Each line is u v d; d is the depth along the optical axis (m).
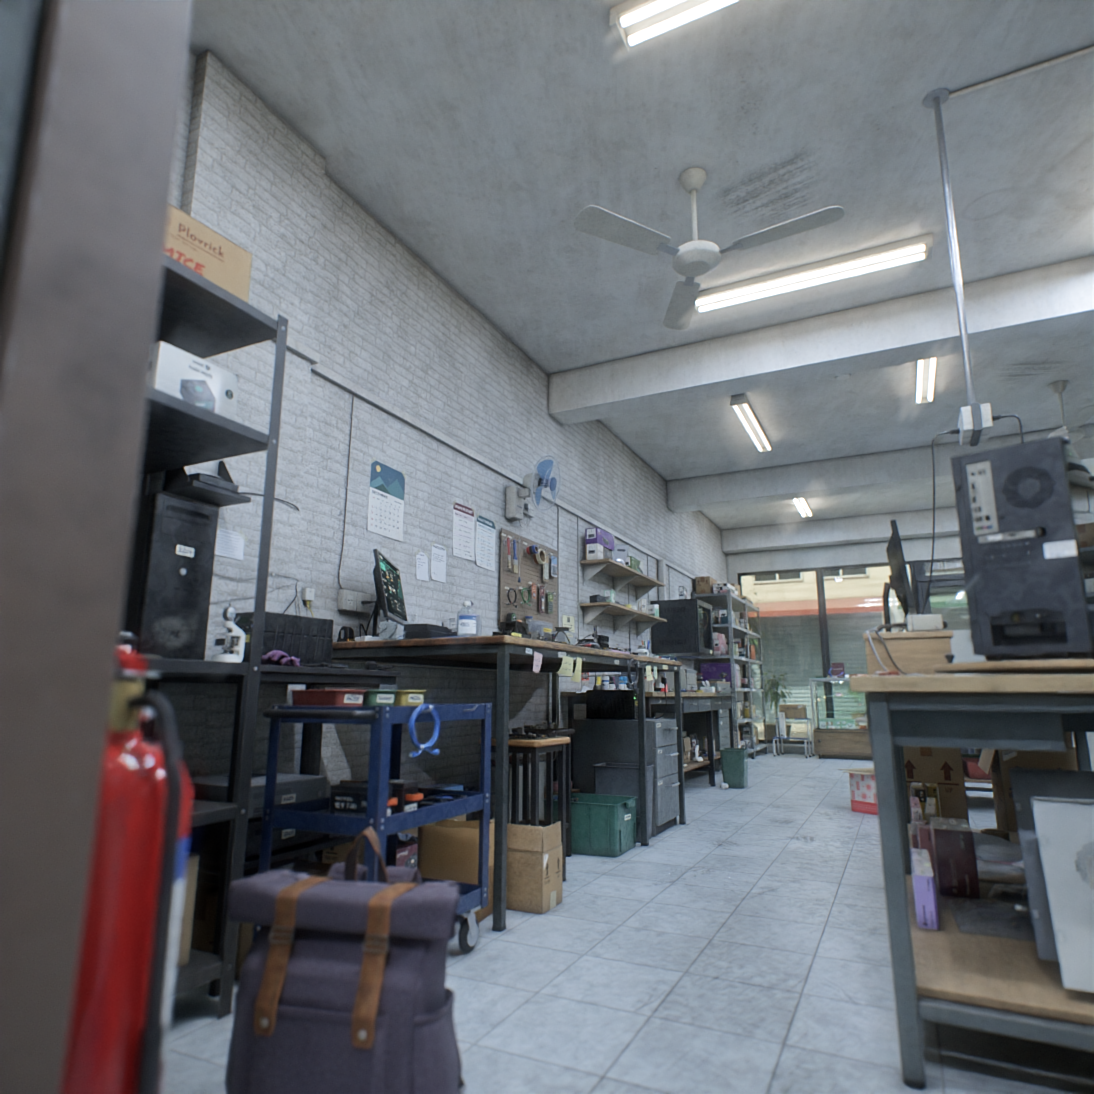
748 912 2.483
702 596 8.095
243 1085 1.204
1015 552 1.476
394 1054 1.152
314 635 2.414
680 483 7.575
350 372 3.187
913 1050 1.393
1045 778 1.656
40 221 0.577
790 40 2.522
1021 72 2.638
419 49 2.557
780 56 2.584
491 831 2.511
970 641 2.477
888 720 1.511
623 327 4.464
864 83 2.698
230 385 1.992
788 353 4.368
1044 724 1.457
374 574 2.888
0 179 0.569
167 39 0.700
